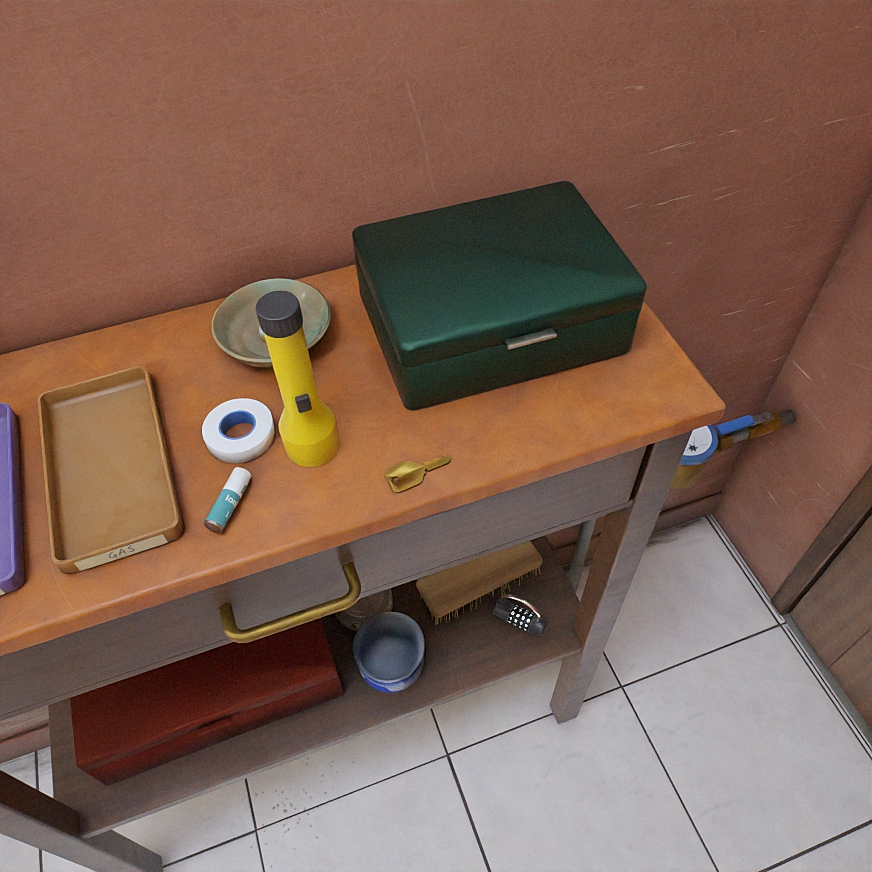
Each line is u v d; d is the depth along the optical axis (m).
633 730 1.249
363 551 0.606
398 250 0.613
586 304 0.574
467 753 1.234
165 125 0.566
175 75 0.542
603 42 0.640
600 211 0.786
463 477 0.569
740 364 1.116
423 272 0.597
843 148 0.843
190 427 0.604
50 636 0.517
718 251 0.902
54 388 0.632
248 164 0.612
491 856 1.144
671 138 0.746
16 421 0.603
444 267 0.600
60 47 0.503
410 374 0.571
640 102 0.700
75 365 0.648
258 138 0.598
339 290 0.697
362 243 0.620
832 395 1.080
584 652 1.007
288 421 0.548
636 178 0.769
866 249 0.948
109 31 0.506
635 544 0.786
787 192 0.866
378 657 0.993
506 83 0.638
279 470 0.577
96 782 0.917
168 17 0.512
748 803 1.180
